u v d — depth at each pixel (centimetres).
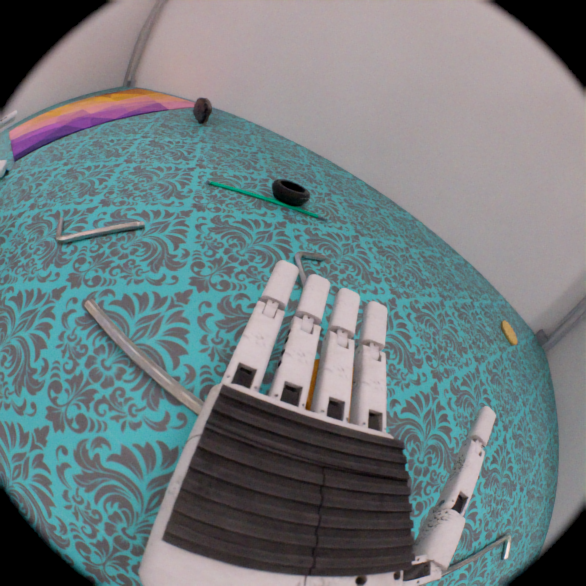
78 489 6.9
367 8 25.3
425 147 41.3
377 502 6.2
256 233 25.5
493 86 25.9
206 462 5.7
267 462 6.4
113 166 23.8
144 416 11.8
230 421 7.3
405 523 5.6
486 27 15.8
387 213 44.2
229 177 30.9
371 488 6.7
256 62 42.5
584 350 30.9
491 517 13.5
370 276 28.7
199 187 27.1
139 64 49.7
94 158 23.5
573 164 23.7
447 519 6.7
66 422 8.9
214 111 51.0
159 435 11.5
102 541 5.4
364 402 11.2
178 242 20.7
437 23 21.8
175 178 26.6
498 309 42.3
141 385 12.8
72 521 5.1
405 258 35.5
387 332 24.0
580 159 21.6
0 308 9.1
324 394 10.8
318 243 28.6
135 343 14.2
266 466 6.3
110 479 8.5
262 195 30.8
